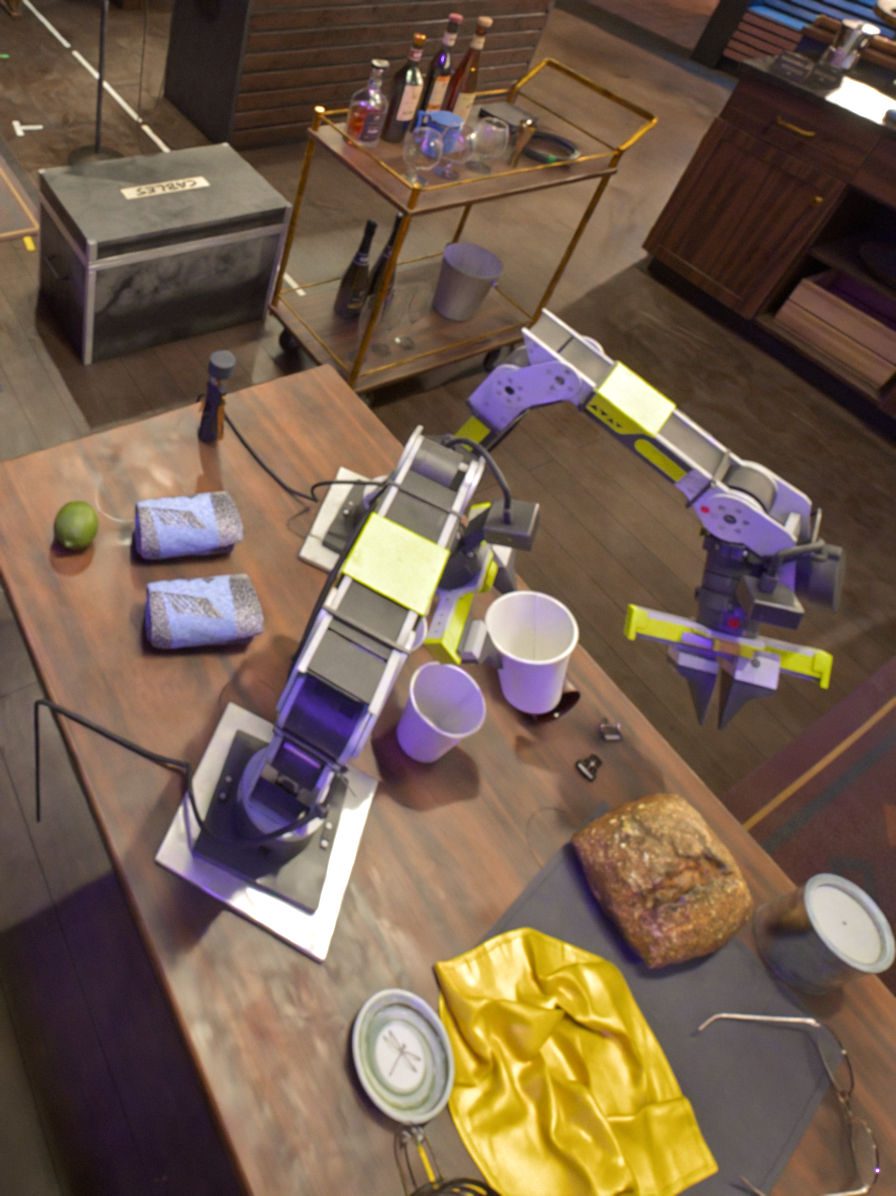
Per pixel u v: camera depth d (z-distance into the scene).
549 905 0.888
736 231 3.025
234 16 3.381
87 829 1.551
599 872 0.879
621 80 5.203
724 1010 0.834
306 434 1.391
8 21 4.609
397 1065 0.762
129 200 2.437
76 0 5.012
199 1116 1.265
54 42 4.461
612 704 1.082
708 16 6.687
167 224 2.363
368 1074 0.751
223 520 1.141
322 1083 0.752
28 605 1.082
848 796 1.791
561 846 0.937
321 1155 0.714
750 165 2.930
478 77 4.215
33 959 1.388
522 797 0.974
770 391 2.892
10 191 3.235
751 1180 0.732
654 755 1.035
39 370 2.491
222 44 3.512
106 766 0.940
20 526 1.175
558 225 3.621
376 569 0.643
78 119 3.796
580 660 1.126
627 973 0.848
